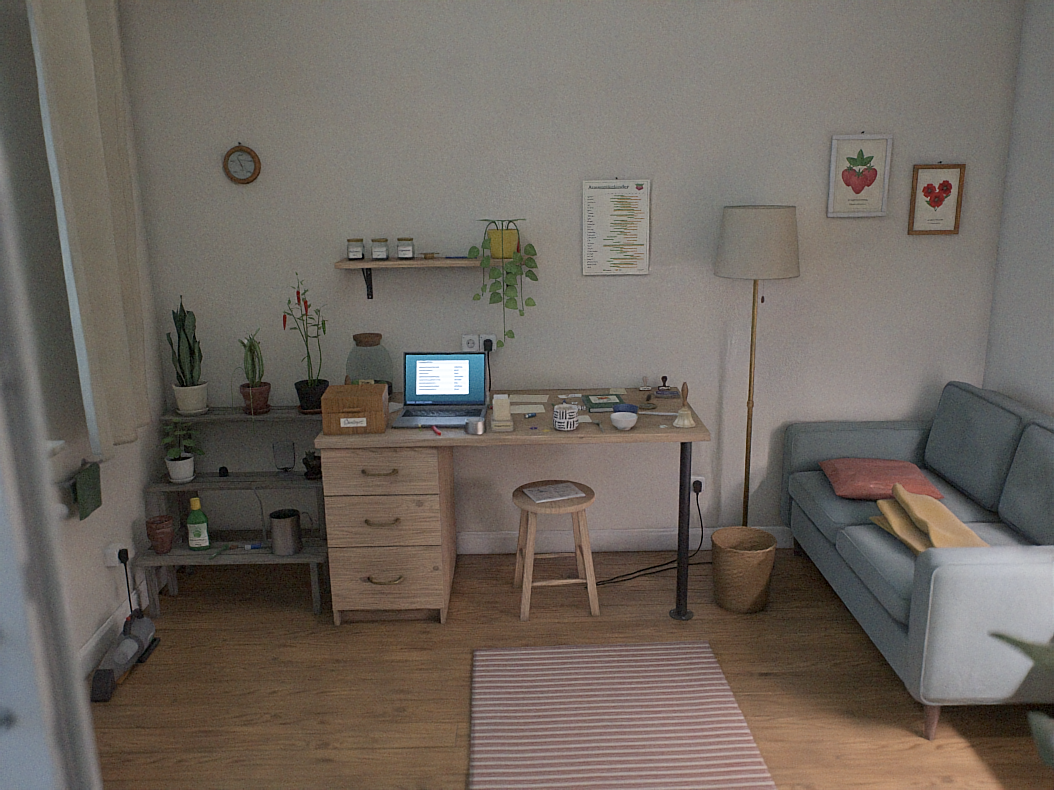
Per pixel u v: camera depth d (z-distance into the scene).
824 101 3.557
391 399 3.708
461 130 3.575
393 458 3.211
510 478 3.940
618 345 3.795
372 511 3.260
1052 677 2.549
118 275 2.859
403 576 3.325
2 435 1.063
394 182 3.624
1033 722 1.517
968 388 3.495
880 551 2.937
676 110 3.562
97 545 3.203
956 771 2.523
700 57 3.513
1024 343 3.519
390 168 3.610
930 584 2.494
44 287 2.878
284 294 3.733
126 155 2.938
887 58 3.518
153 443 3.702
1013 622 2.503
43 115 2.595
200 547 3.500
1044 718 1.528
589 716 2.800
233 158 3.577
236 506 3.964
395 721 2.797
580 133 3.581
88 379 2.769
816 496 3.463
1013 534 3.050
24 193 2.772
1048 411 3.366
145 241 3.659
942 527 2.967
